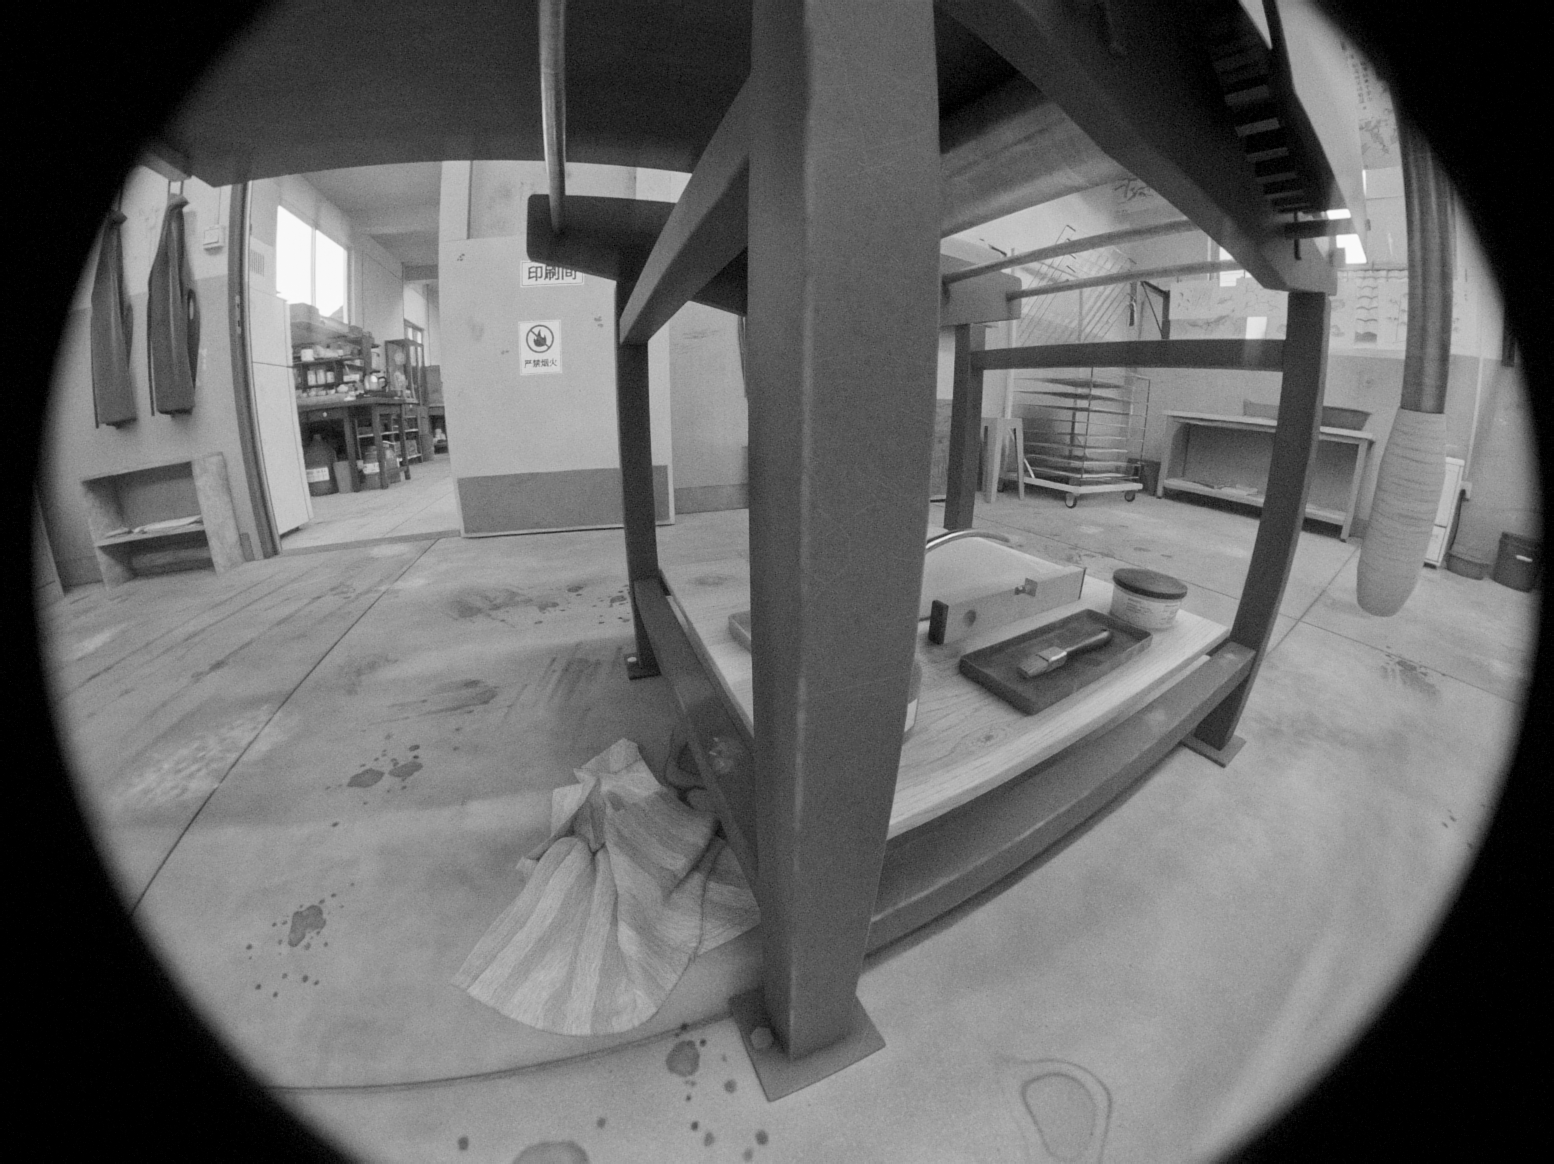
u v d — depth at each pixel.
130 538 0.962
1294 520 0.444
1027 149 0.351
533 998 0.283
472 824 0.462
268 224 2.449
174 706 0.519
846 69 0.105
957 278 0.849
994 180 0.407
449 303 1.431
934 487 2.404
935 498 2.407
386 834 0.420
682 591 0.684
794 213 0.120
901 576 0.160
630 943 0.331
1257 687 0.692
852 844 0.192
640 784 0.547
